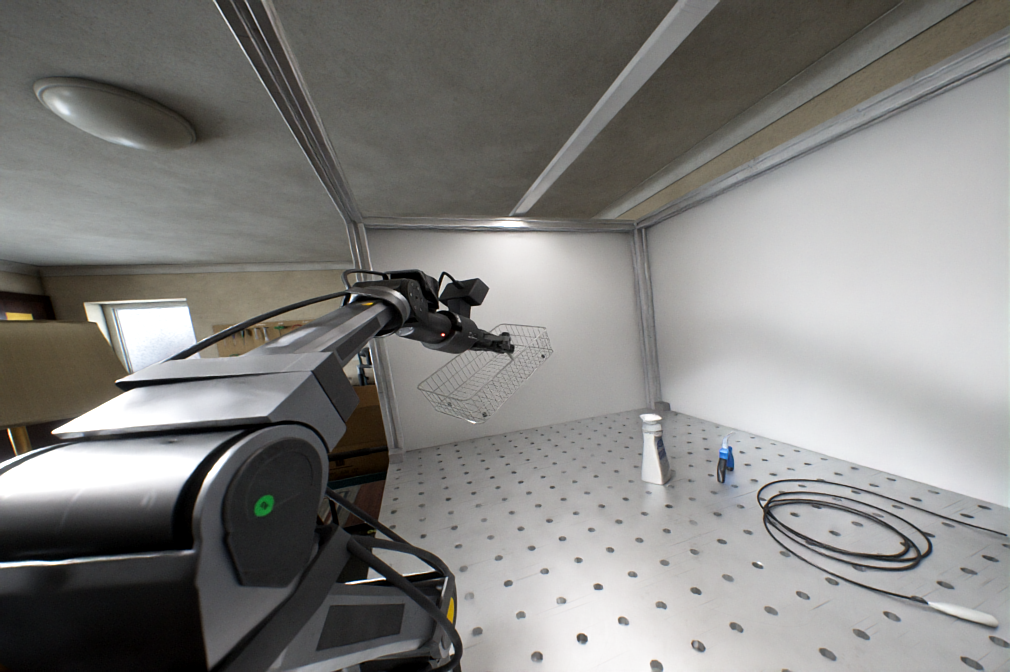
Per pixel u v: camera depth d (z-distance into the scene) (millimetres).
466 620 378
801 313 716
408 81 1022
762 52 1020
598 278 1115
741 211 803
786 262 727
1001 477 498
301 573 123
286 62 346
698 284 954
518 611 384
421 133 1291
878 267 588
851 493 566
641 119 1315
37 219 1777
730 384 909
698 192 867
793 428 771
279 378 142
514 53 950
